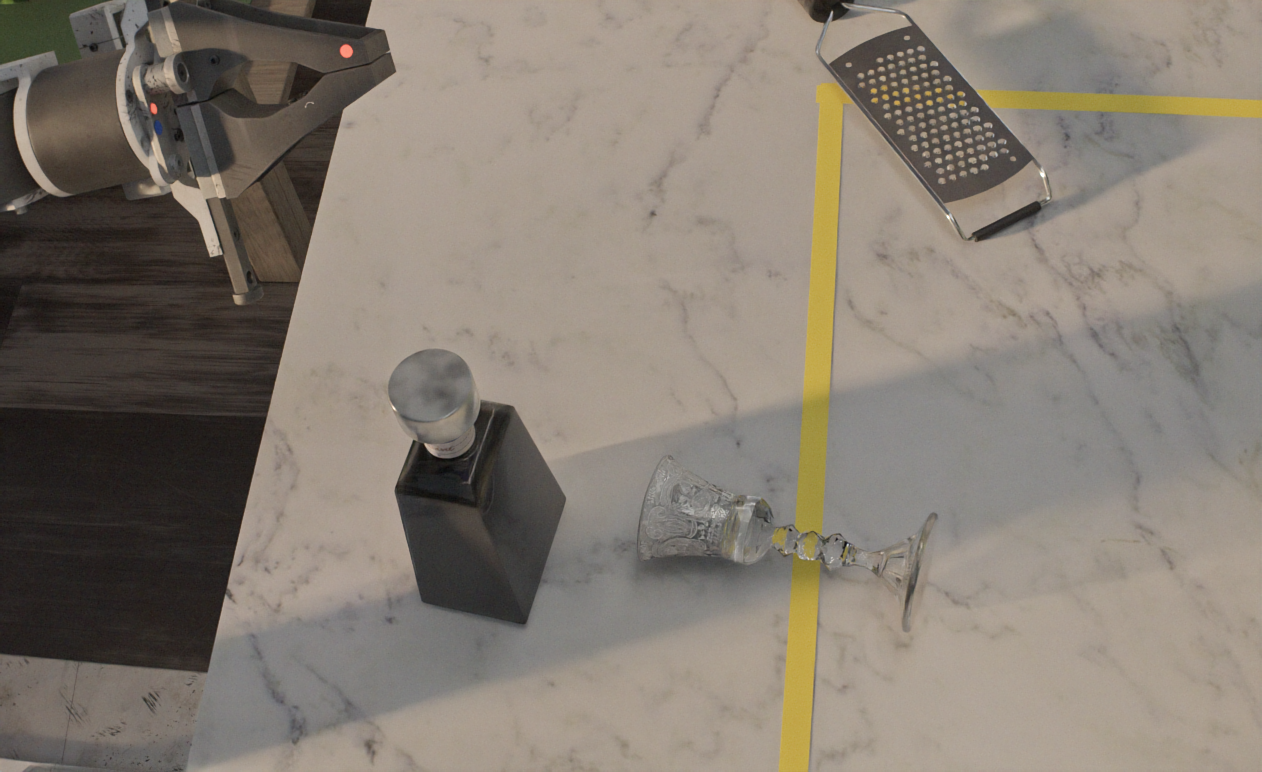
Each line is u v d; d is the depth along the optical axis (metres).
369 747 0.880
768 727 0.865
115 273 1.990
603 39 1.128
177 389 1.892
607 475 0.953
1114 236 1.004
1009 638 0.877
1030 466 0.929
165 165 0.686
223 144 0.690
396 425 0.984
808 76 1.094
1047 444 0.935
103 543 1.795
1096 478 0.921
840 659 0.881
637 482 0.948
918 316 0.988
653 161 1.069
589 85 1.108
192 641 1.723
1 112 0.706
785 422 0.959
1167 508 0.907
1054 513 0.912
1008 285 0.993
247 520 0.960
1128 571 0.890
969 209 1.025
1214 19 1.088
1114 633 0.872
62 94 0.686
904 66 1.068
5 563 1.794
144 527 1.801
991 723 0.853
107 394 1.898
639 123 1.086
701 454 0.954
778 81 1.094
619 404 0.976
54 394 1.906
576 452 0.962
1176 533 0.898
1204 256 0.990
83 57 0.753
